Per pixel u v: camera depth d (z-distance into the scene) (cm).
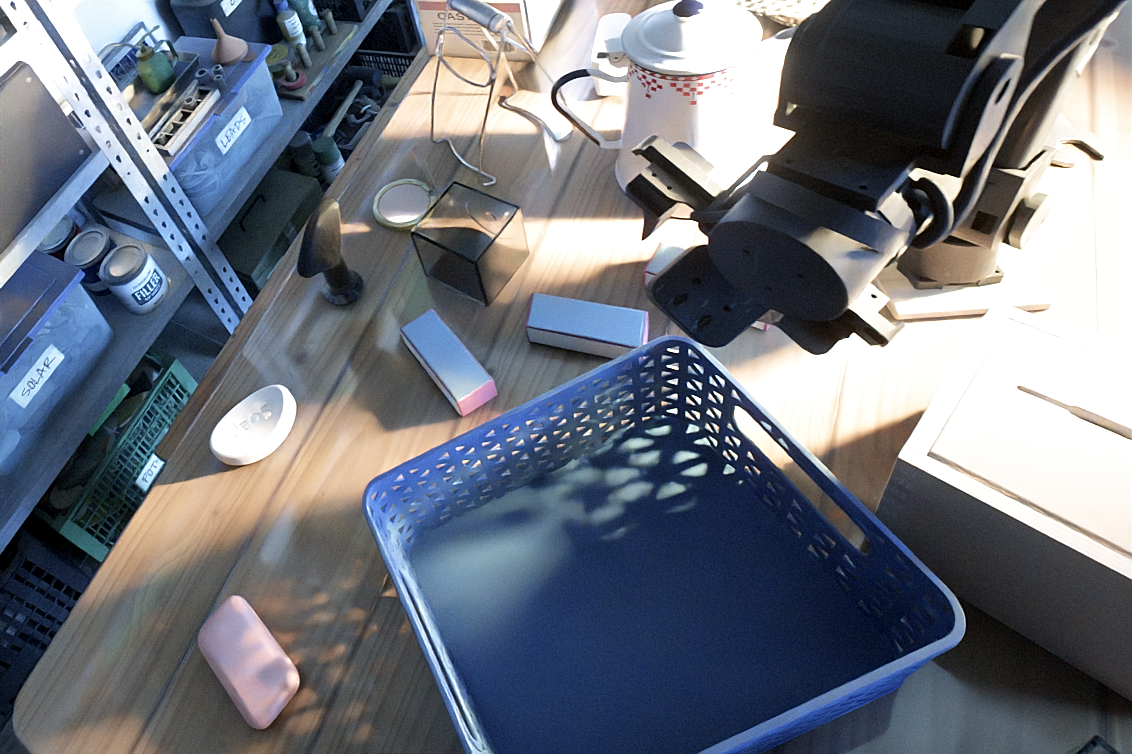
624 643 49.1
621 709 46.8
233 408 71.8
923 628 40.2
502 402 64.4
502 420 52.4
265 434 68.4
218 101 148.7
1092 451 38.0
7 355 121.4
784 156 35.5
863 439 52.5
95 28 169.3
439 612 54.5
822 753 42.6
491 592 54.1
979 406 41.1
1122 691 39.6
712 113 62.6
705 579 49.8
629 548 52.7
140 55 155.1
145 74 155.8
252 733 54.1
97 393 134.1
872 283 59.6
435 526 58.5
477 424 63.9
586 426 55.9
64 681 62.0
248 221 181.0
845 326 43.5
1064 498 37.1
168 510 69.5
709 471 54.2
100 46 171.2
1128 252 54.3
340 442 67.6
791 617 46.8
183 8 176.3
